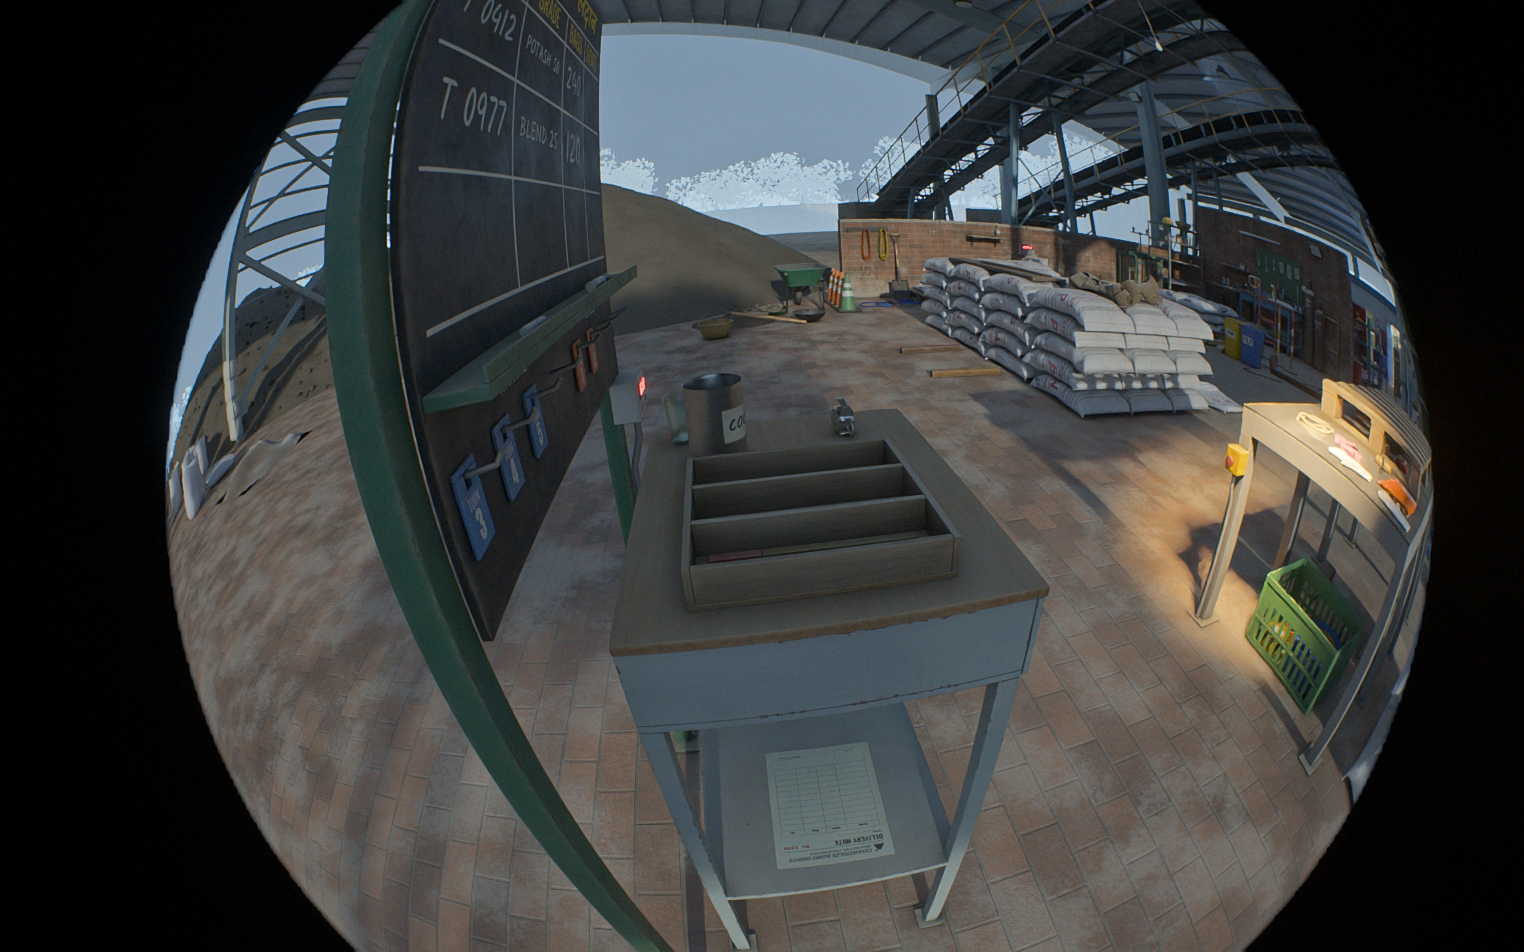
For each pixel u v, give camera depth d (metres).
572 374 0.774
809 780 1.093
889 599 0.616
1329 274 5.143
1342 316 5.137
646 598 0.638
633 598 0.638
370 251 0.255
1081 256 8.824
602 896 0.554
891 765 1.113
